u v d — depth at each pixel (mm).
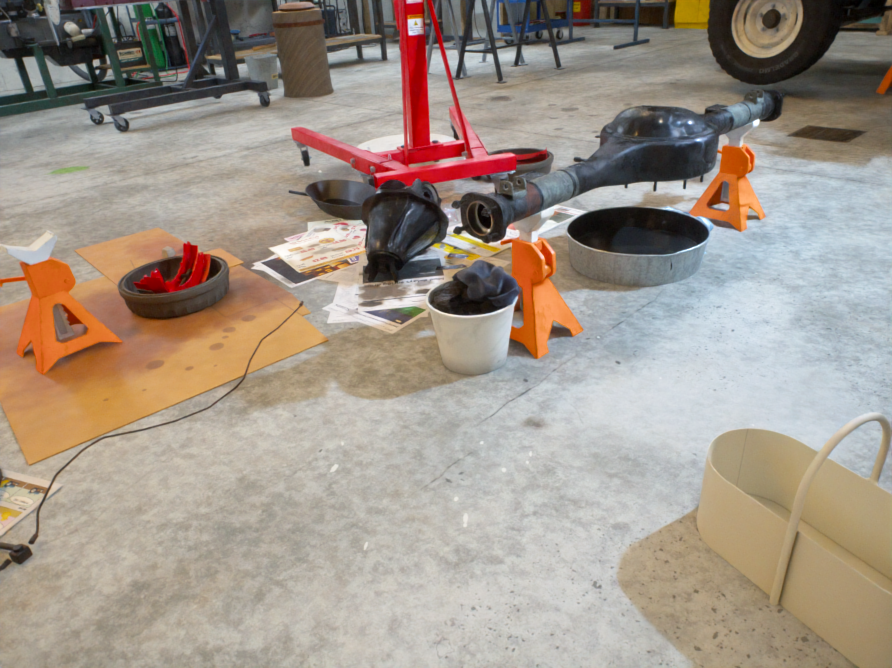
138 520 1224
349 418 1460
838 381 1465
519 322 1794
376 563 1100
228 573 1101
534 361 1617
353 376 1609
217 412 1512
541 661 929
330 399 1529
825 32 3776
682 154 1757
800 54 3894
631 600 1007
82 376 1682
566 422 1399
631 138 1790
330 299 1994
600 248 2118
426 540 1137
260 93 4892
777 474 1130
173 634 1005
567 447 1328
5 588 1103
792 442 1086
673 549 1087
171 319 1934
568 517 1163
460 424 1416
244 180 3218
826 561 886
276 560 1119
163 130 4432
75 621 1037
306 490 1266
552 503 1195
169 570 1115
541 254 1589
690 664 911
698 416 1388
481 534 1141
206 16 7135
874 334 1627
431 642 966
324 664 946
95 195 3152
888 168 2752
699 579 1032
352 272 2158
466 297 1543
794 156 2988
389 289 2022
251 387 1595
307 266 2223
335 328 1830
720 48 4199
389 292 2003
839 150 3026
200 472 1332
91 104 4695
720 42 4185
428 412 1461
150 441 1432
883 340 1600
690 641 941
